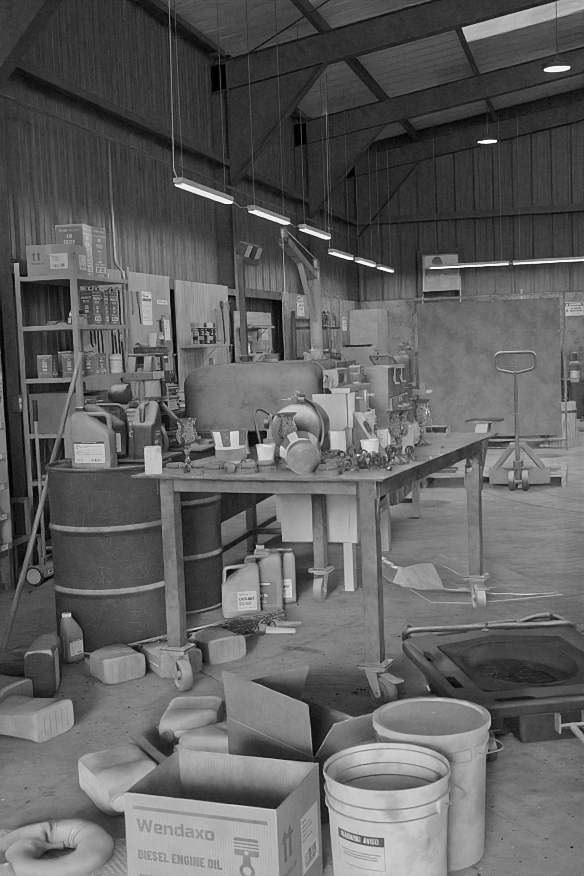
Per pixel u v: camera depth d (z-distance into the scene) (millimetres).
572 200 17562
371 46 11299
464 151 17900
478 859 2924
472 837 2896
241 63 11643
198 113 11389
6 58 6889
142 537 5022
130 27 9668
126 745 3547
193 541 5712
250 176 12459
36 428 6721
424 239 18183
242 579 5615
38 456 6736
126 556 4989
